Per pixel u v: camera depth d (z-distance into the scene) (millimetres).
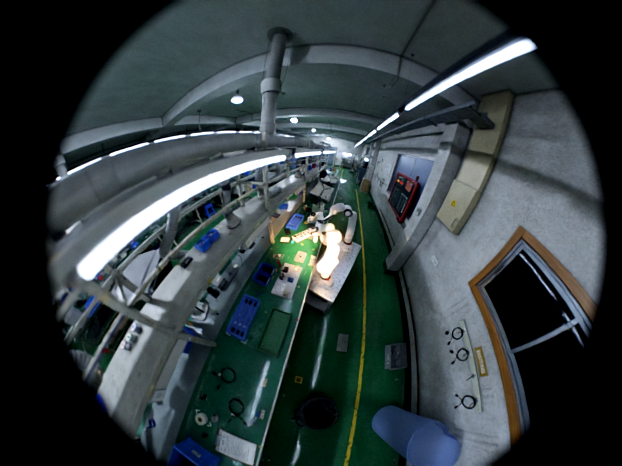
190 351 416
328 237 1065
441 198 1312
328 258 1145
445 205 1177
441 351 686
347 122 4197
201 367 368
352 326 1606
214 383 321
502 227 434
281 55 396
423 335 1077
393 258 2270
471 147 633
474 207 775
